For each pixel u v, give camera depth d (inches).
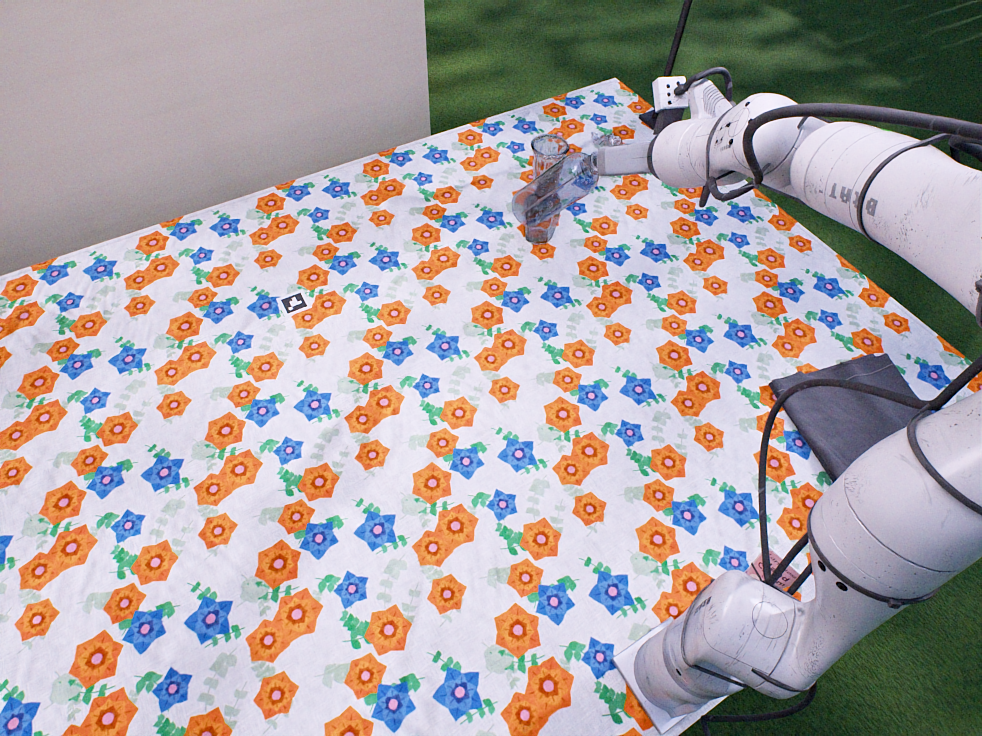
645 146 28.16
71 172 47.94
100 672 31.20
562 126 60.56
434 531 36.22
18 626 32.31
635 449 39.86
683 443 40.24
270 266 48.20
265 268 48.06
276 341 43.94
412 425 40.33
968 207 12.55
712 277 49.17
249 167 55.92
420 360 43.41
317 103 54.87
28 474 37.36
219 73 48.48
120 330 44.04
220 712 30.38
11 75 41.22
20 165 45.59
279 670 31.60
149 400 40.73
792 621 21.09
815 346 45.39
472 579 34.67
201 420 39.99
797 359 44.62
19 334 43.52
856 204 16.13
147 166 50.84
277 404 40.90
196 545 35.22
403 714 30.64
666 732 30.56
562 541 36.13
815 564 17.75
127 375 41.82
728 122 21.54
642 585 34.79
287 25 48.56
